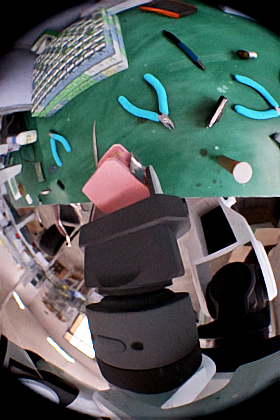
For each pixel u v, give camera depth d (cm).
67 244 92.8
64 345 192.4
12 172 13.0
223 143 17.0
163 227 8.8
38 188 42.7
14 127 23.0
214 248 26.9
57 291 442.2
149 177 13.2
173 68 12.1
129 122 19.9
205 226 33.5
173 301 6.3
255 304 12.3
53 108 19.2
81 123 22.2
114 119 20.2
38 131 26.5
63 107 20.6
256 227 68.9
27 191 49.6
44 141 27.8
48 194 41.4
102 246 9.7
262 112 10.5
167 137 19.6
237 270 18.7
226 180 19.9
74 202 35.8
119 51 9.8
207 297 20.6
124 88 16.3
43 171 35.9
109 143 23.2
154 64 12.3
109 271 8.3
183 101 15.4
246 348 5.4
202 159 19.7
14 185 55.8
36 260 220.1
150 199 9.7
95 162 26.4
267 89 7.7
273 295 11.4
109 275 8.1
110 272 8.2
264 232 57.4
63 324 283.2
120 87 16.3
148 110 17.9
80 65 9.8
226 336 9.3
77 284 481.1
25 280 193.1
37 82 11.9
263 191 17.8
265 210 81.5
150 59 11.7
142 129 20.1
